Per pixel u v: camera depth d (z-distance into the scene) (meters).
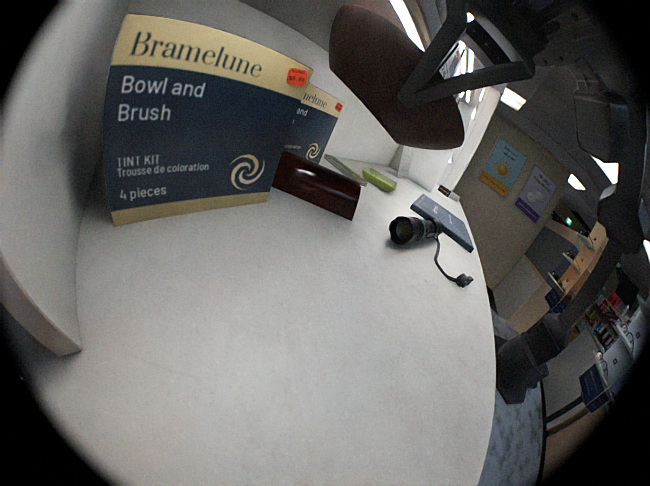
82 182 0.066
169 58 0.057
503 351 0.247
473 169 2.040
